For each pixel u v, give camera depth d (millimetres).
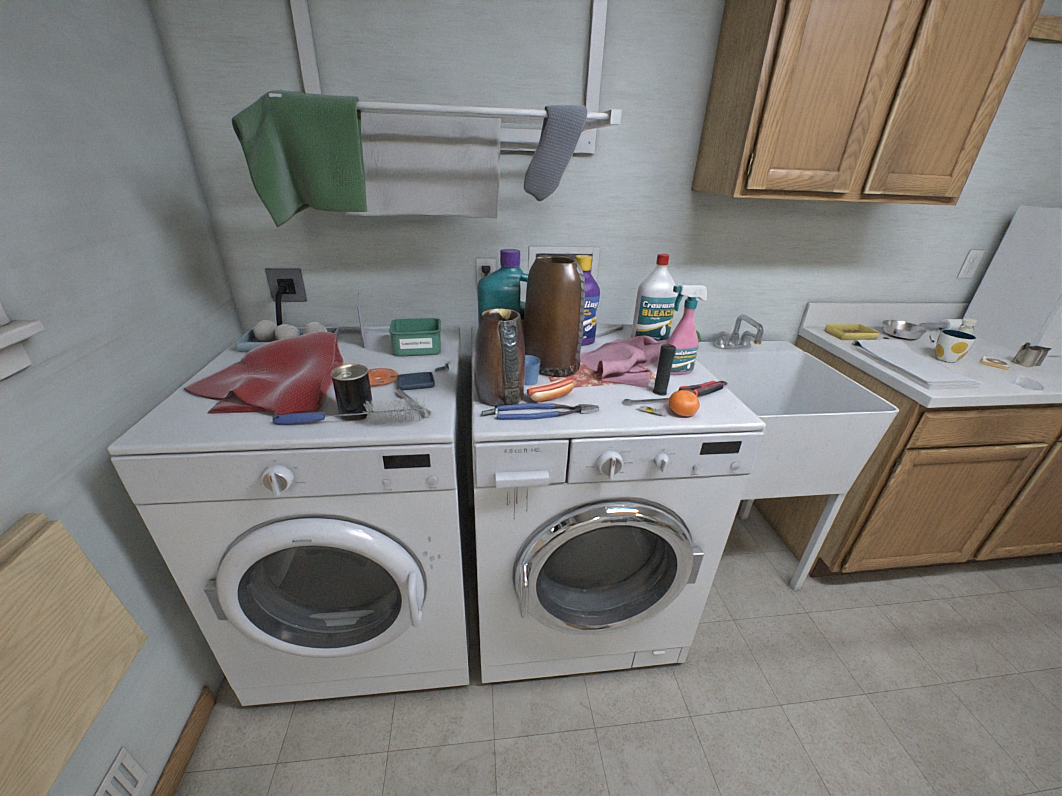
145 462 906
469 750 1295
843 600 1783
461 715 1376
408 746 1298
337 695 1378
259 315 1619
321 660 1283
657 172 1543
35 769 753
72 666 838
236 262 1525
